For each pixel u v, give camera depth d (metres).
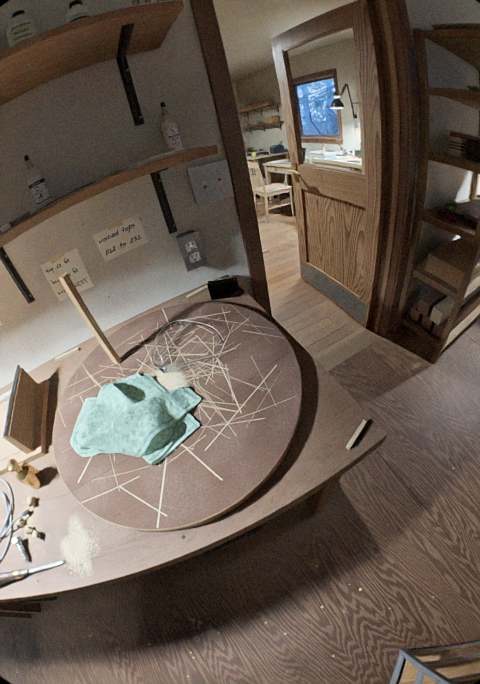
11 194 0.453
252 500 0.386
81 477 0.425
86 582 0.293
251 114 4.161
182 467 0.424
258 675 0.531
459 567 0.665
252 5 0.995
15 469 0.386
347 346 1.740
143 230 0.695
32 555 0.319
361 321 1.834
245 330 0.644
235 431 0.459
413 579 0.711
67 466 0.444
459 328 1.476
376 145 1.000
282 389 0.504
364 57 0.704
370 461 1.174
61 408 0.561
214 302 0.749
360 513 1.005
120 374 0.616
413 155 0.914
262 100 3.455
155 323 0.734
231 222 0.805
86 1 0.217
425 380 1.418
